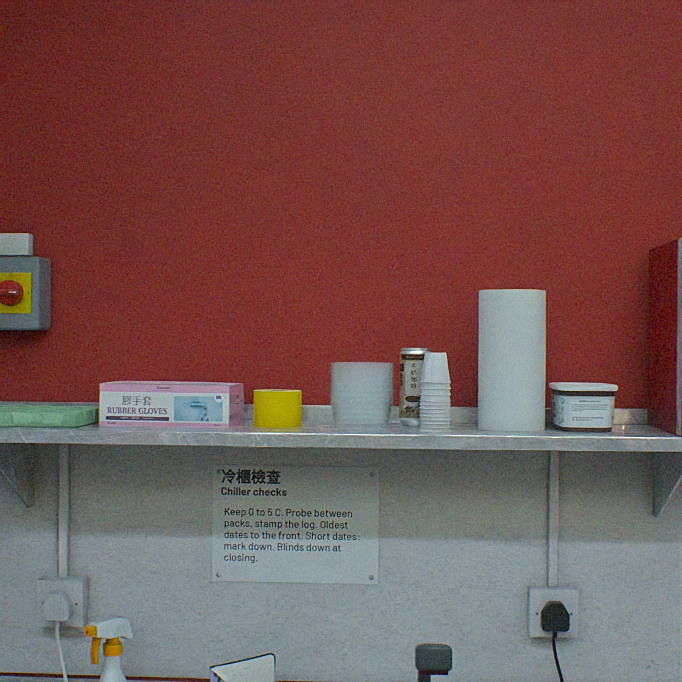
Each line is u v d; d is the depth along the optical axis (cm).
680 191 177.6
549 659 178.3
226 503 180.4
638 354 178.0
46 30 182.1
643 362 178.0
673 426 158.6
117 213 181.7
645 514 177.6
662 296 166.2
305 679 180.1
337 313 180.1
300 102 180.3
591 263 178.3
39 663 182.0
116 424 165.5
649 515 177.6
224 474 180.4
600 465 177.9
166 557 181.0
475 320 179.1
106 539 181.5
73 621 178.5
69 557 181.5
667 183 177.7
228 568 180.4
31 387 182.4
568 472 178.1
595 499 177.9
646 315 177.9
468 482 178.8
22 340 182.4
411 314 179.6
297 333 180.4
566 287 178.5
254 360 180.7
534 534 178.4
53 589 178.6
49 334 182.2
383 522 179.4
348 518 179.5
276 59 180.5
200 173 181.1
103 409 165.8
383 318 179.8
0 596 182.3
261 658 166.5
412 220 179.5
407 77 179.5
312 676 180.0
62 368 182.1
